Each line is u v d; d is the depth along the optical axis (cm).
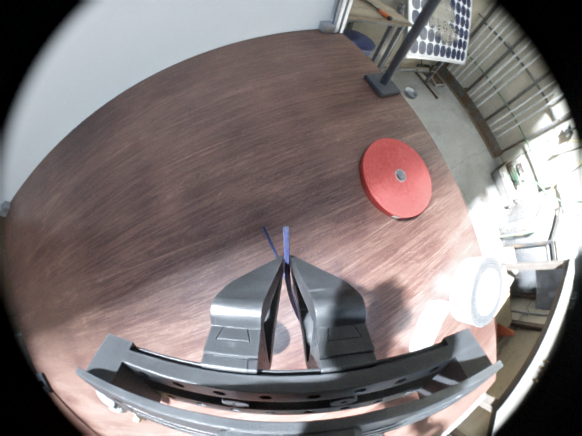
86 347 19.1
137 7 14.6
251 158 27.8
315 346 6.5
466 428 42.2
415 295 25.8
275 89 30.6
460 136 138.6
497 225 125.1
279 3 26.3
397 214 26.3
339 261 26.0
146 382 5.3
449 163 129.8
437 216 28.6
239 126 28.6
